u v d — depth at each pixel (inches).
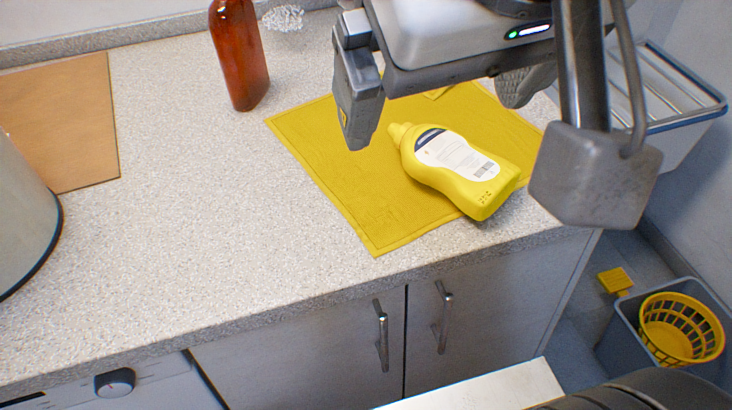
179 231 26.27
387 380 36.11
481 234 25.39
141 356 22.67
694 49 54.19
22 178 23.95
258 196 27.73
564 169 5.15
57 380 22.03
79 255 25.46
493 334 35.97
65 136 31.60
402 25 6.26
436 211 26.45
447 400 24.73
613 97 59.96
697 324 53.78
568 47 5.28
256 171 29.05
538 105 32.13
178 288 23.92
